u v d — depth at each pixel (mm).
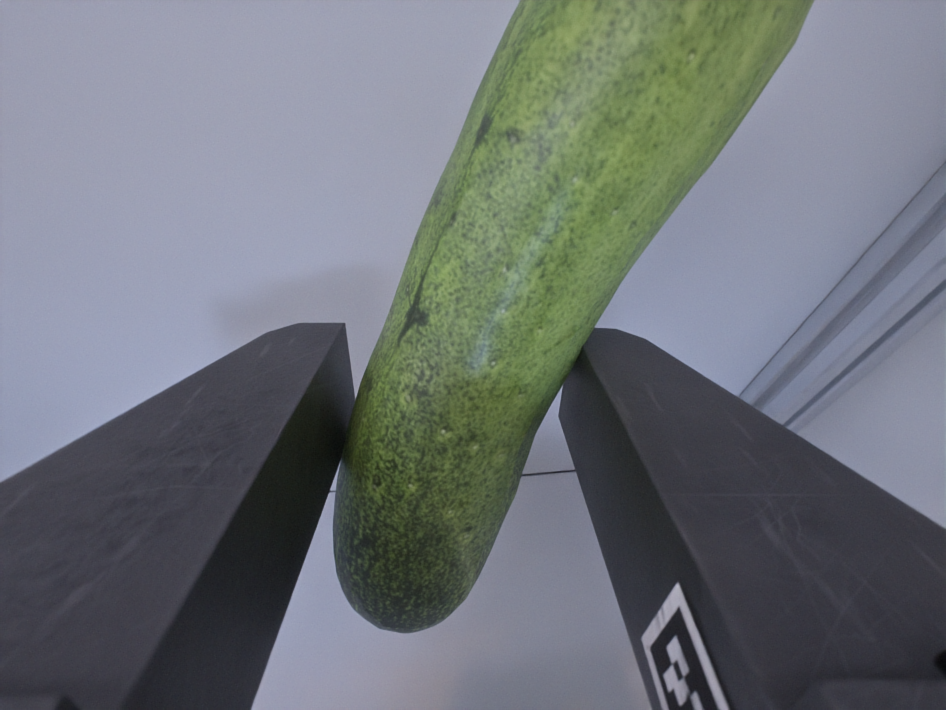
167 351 206
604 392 73
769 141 157
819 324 231
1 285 168
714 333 241
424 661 273
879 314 200
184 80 124
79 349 198
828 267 211
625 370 79
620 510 65
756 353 261
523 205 66
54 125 129
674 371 79
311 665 269
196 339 202
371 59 125
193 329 197
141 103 127
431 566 82
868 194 180
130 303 182
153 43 117
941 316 200
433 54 126
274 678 264
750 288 216
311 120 135
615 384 74
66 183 142
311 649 274
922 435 211
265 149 141
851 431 247
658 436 62
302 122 136
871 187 178
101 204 148
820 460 59
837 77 143
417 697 261
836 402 256
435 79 130
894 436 224
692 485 54
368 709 256
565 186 64
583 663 275
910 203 184
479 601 296
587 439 82
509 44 69
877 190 179
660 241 187
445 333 72
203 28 115
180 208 153
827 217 187
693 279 207
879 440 232
